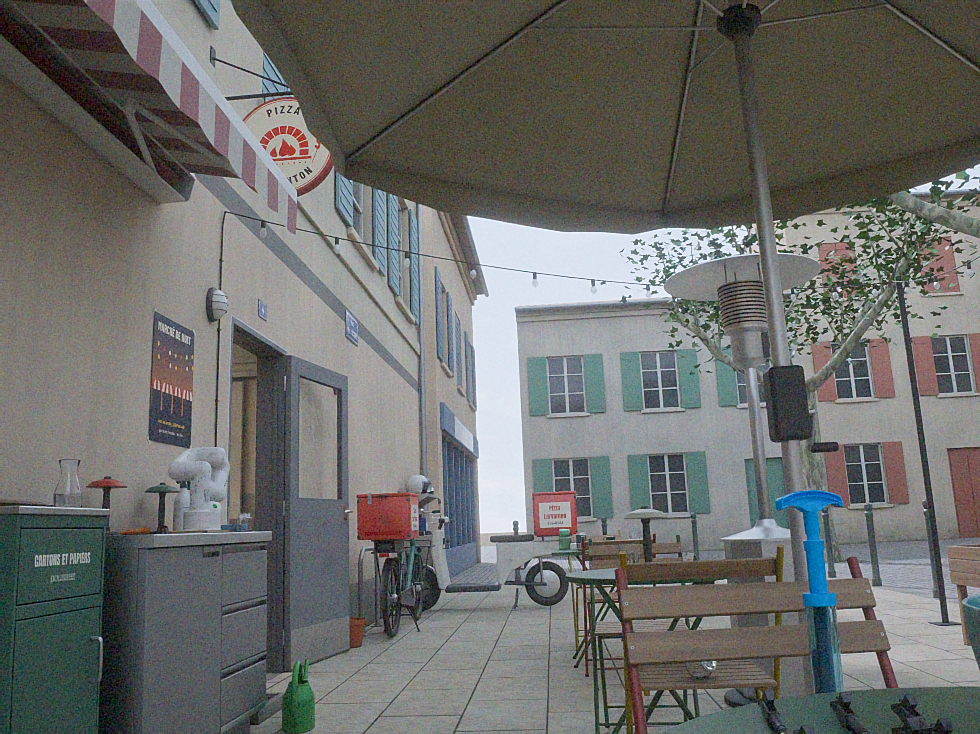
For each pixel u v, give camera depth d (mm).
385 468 8562
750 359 3940
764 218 1741
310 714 3524
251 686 3280
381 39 2007
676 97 2576
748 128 1791
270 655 5043
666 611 1225
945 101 2418
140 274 3493
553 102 2473
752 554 3676
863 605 1221
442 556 8441
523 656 5311
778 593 1237
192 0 4166
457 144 2569
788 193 2831
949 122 2482
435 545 7950
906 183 2611
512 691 4206
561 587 8334
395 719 3682
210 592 2946
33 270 2734
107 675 2432
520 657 5276
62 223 2920
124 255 3362
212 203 4325
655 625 3145
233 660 3115
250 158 3025
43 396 2755
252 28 1671
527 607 8423
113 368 3230
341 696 4235
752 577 3663
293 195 3556
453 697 4111
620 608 1248
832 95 2452
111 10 2034
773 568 1961
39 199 2785
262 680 3407
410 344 10495
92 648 2285
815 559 1102
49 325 2812
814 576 1099
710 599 1235
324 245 6585
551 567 8377
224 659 3031
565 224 2880
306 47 1915
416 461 10589
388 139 2531
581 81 2419
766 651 1182
